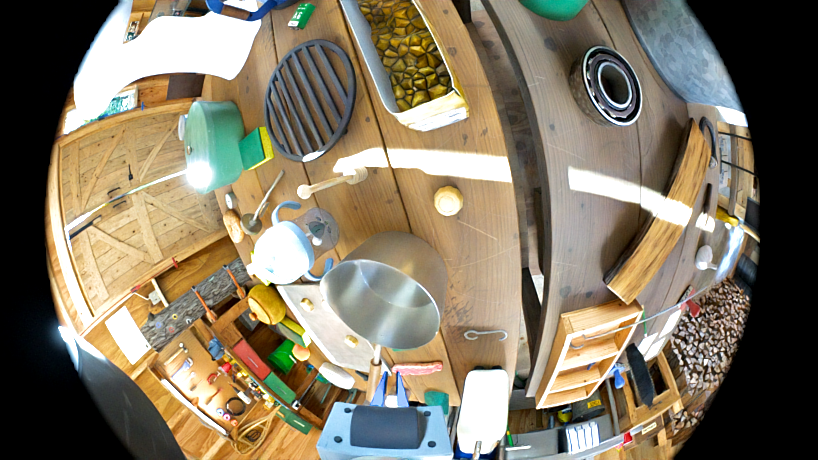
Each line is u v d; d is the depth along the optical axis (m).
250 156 0.288
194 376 0.887
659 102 0.093
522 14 0.139
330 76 0.204
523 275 0.795
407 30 0.129
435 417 0.114
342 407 0.122
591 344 0.256
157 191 1.021
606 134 0.160
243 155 0.294
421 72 0.131
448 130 0.208
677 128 0.086
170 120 1.071
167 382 0.600
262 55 0.232
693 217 0.101
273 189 0.326
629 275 0.168
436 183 0.234
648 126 0.121
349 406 0.125
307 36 0.202
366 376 0.477
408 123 0.141
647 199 0.155
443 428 0.100
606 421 0.443
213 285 1.132
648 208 0.158
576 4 0.077
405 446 0.082
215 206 1.706
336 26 0.188
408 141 0.226
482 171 0.212
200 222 1.499
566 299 0.257
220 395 1.045
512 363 0.305
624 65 0.092
